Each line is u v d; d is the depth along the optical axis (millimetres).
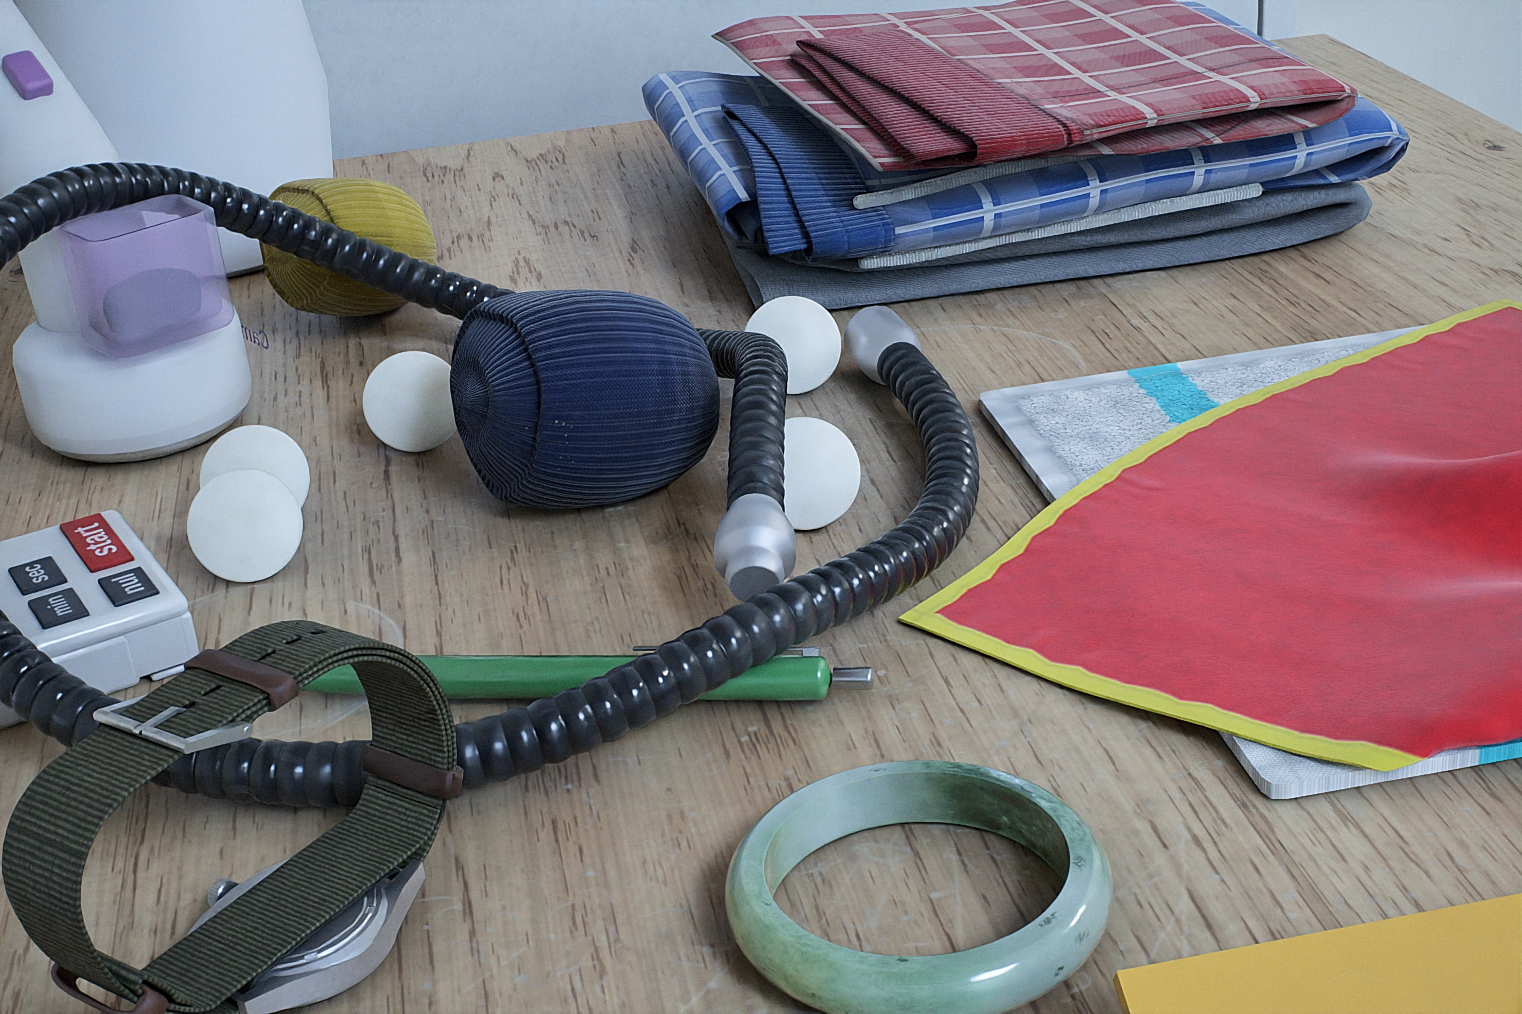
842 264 679
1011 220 667
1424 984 351
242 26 730
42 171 605
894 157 654
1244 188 683
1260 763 425
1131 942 385
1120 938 386
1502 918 358
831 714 463
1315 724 432
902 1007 361
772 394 533
